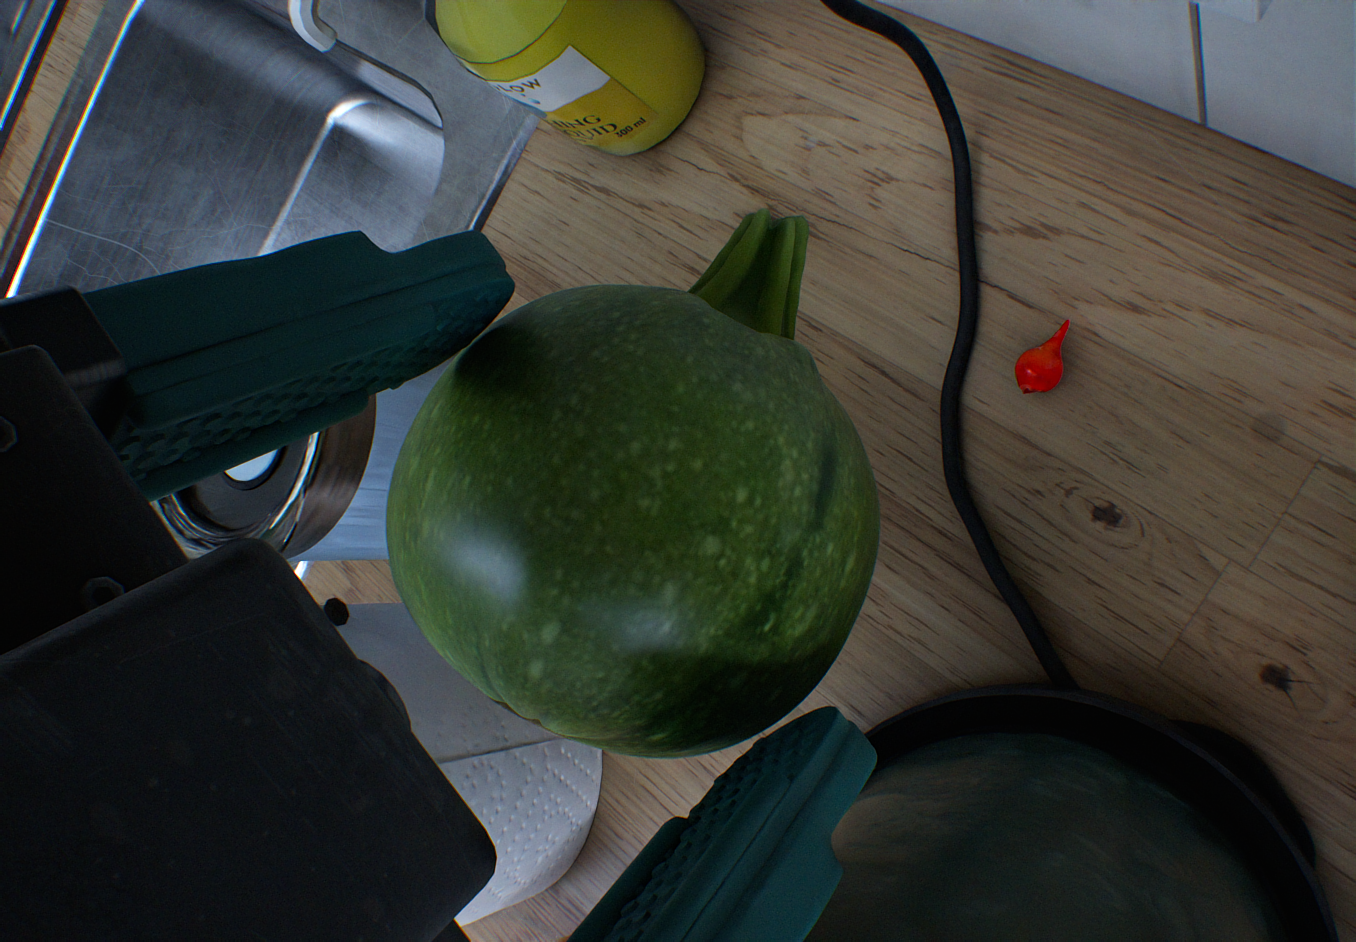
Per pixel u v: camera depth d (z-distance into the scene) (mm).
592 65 367
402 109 751
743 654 157
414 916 66
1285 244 311
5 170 717
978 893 189
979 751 282
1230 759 299
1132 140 338
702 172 420
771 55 410
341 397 155
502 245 468
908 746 338
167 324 114
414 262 147
